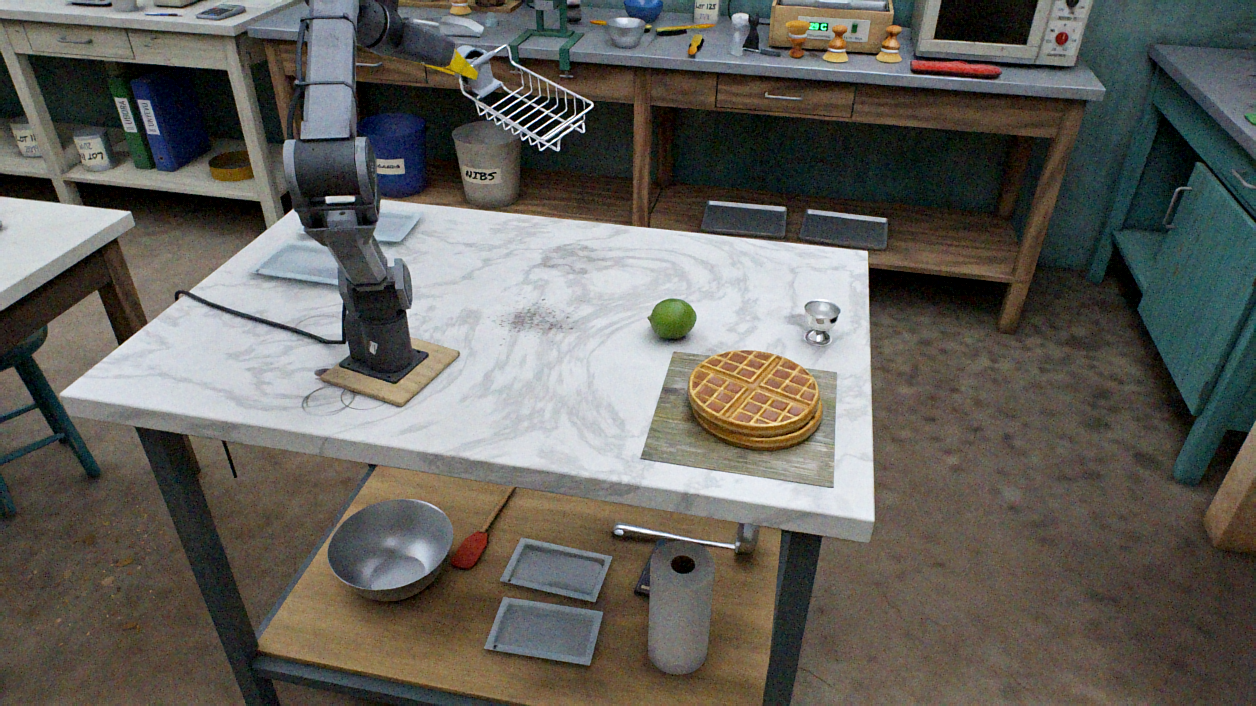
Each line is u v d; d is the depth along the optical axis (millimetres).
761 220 3193
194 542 1403
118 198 3787
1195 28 2839
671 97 2768
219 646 1891
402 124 3377
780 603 1198
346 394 1200
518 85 2852
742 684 1556
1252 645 1932
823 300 1324
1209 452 2296
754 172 3424
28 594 2000
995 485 2351
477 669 1574
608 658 1597
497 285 1454
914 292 3208
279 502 2258
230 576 1491
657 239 1603
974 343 2929
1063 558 2137
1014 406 2643
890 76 2563
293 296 1415
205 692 1798
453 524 1871
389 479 1985
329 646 1610
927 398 2670
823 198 3368
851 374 1256
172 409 1167
